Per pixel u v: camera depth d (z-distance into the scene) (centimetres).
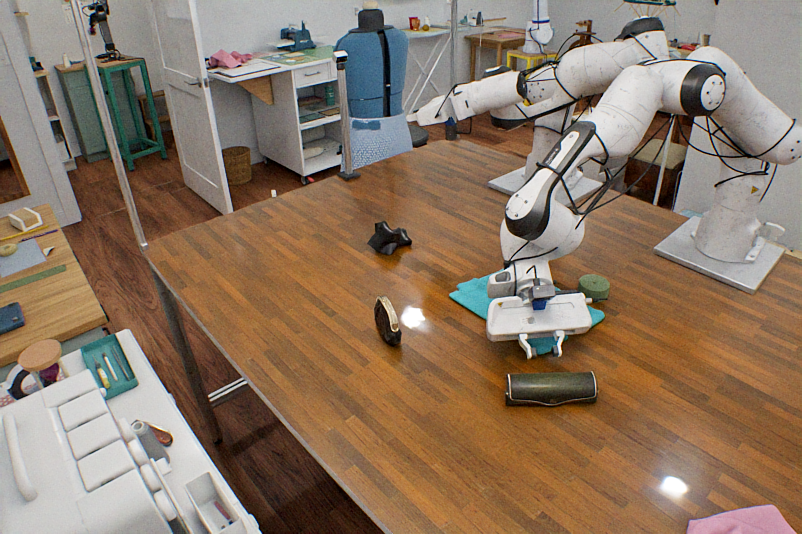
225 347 108.7
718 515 71.0
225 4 365.6
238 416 202.0
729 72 100.8
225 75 319.1
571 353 104.9
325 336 111.5
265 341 110.3
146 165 442.7
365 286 127.1
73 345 119.6
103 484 50.6
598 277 122.1
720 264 127.9
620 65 119.8
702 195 285.5
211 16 362.5
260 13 386.2
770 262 128.0
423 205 163.7
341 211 161.6
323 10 420.5
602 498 76.3
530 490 78.3
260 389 98.3
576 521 73.3
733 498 74.4
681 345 105.3
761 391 92.8
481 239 145.0
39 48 419.1
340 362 104.6
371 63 200.6
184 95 332.6
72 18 426.6
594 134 95.7
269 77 365.0
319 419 91.9
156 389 102.7
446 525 73.8
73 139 467.8
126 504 48.9
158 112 514.2
